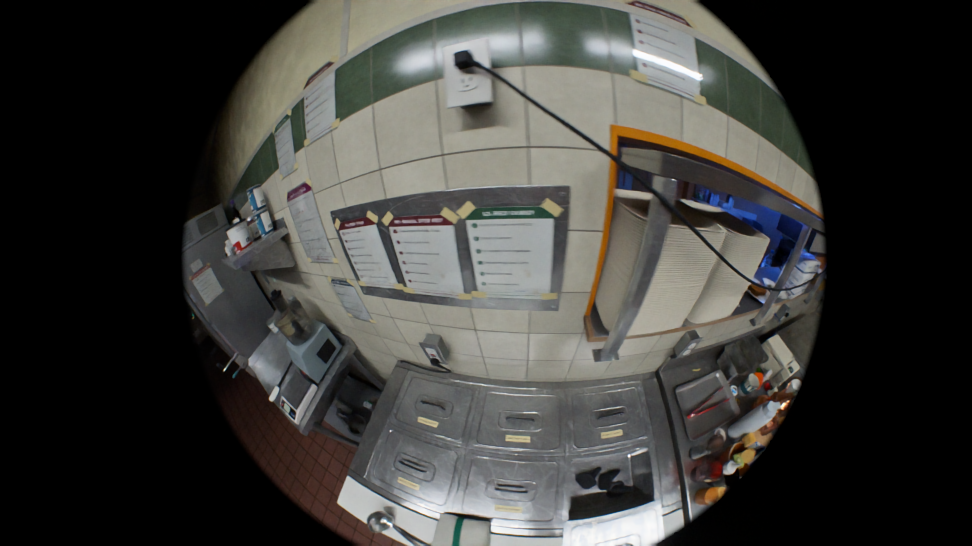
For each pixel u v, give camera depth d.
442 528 0.176
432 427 0.508
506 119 0.273
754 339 0.399
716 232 0.214
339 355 0.719
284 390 0.404
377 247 0.432
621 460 0.404
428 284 0.468
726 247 0.228
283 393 0.389
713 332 0.467
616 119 0.241
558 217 0.345
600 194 0.316
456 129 0.288
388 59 0.206
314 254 0.504
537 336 0.529
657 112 0.213
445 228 0.382
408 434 0.471
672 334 0.482
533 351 0.571
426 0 0.131
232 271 0.602
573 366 0.603
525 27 0.172
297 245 0.503
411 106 0.266
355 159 0.325
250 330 0.724
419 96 0.256
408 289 0.488
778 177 0.148
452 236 0.390
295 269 0.593
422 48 0.199
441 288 0.468
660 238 0.200
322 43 0.144
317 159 0.324
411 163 0.327
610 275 0.361
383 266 0.461
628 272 0.298
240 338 0.590
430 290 0.477
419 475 0.337
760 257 0.200
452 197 0.350
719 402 0.334
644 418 0.441
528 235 0.369
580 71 0.207
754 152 0.161
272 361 0.543
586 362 0.584
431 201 0.358
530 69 0.219
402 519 0.180
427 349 0.559
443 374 0.722
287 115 0.240
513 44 0.194
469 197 0.346
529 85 0.236
